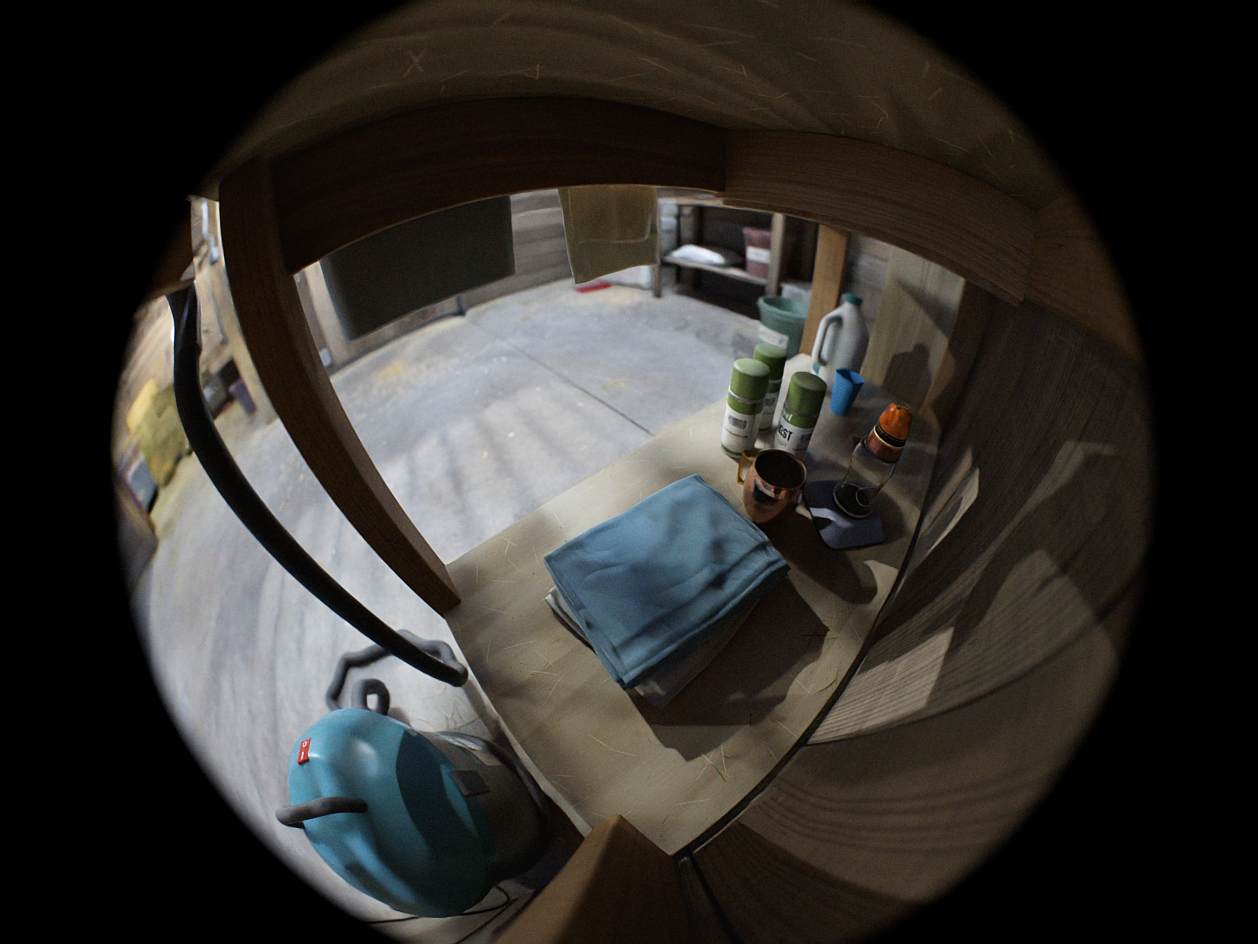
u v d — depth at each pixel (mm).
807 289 1470
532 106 180
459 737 416
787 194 332
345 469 225
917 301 643
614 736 297
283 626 552
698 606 345
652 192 391
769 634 376
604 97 201
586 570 383
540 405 1271
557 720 309
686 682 322
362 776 148
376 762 174
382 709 446
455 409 1293
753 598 361
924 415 704
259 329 113
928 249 238
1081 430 69
